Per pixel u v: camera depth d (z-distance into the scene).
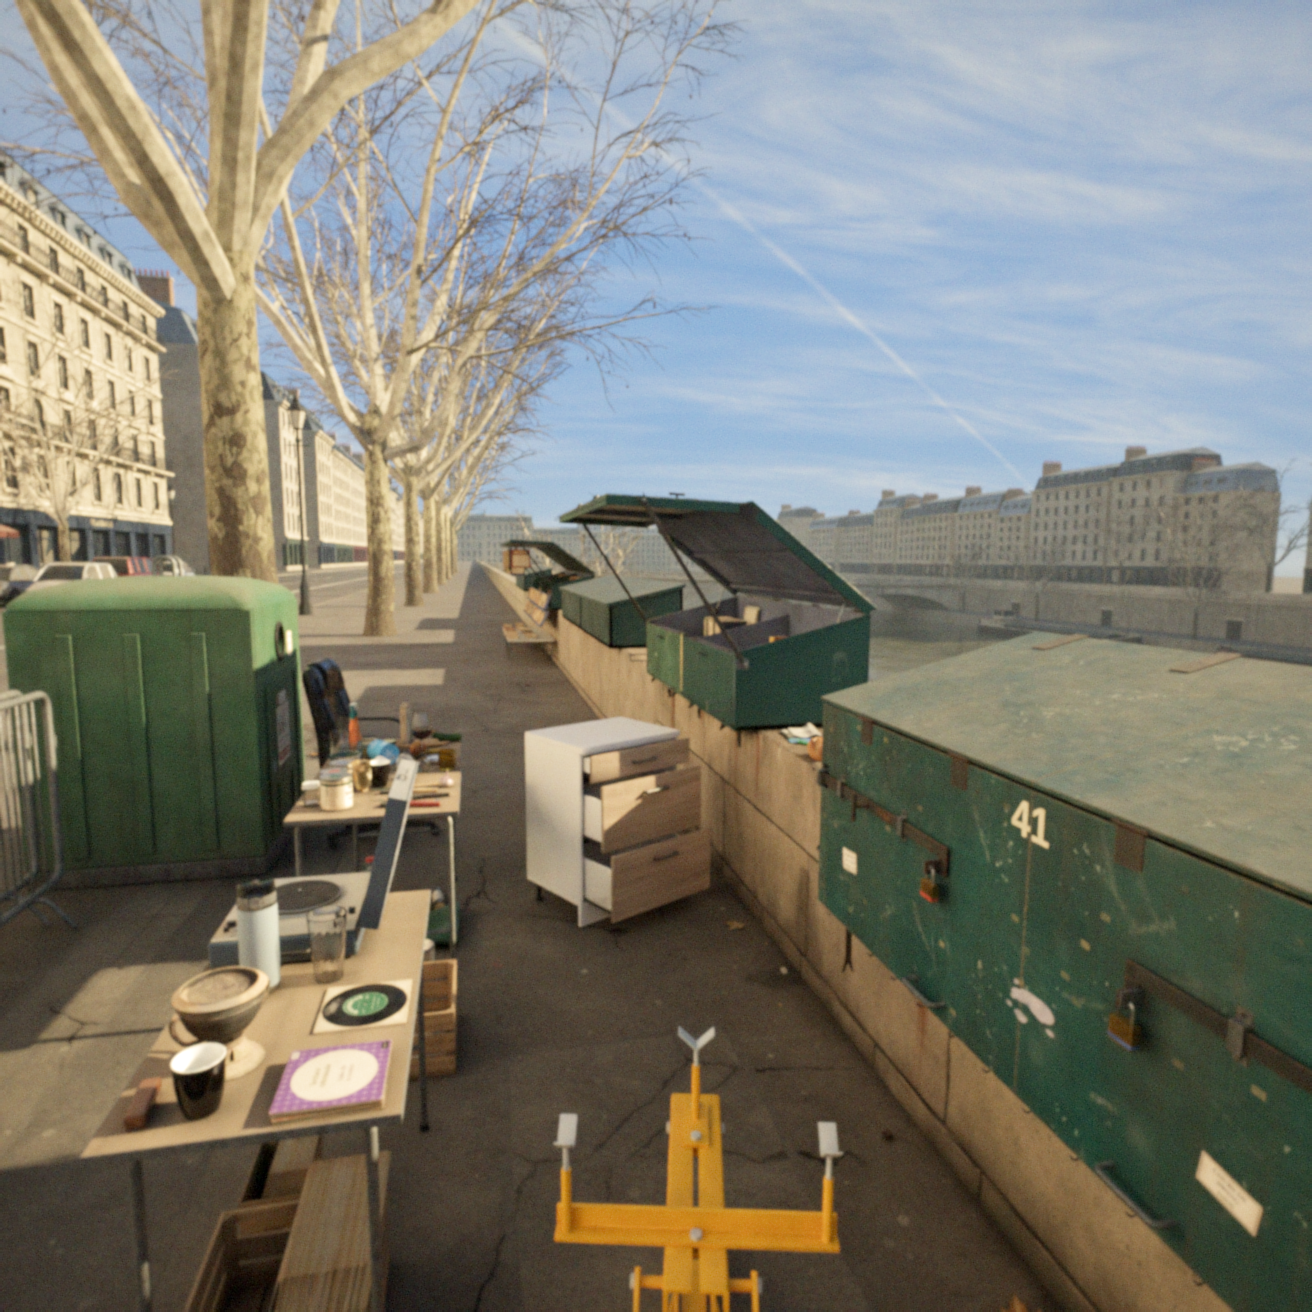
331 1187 1.798
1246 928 1.174
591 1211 1.488
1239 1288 1.198
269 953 1.810
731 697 3.847
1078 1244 1.823
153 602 4.114
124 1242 2.031
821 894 2.636
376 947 2.046
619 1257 1.993
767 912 3.747
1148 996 1.350
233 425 7.140
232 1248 1.873
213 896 4.100
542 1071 2.714
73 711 4.074
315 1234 1.672
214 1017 1.489
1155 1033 1.338
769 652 3.806
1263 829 1.251
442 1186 2.216
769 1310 1.855
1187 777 1.475
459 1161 2.308
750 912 3.942
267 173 6.959
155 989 3.217
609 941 3.637
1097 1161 1.471
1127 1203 1.347
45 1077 2.672
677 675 4.865
